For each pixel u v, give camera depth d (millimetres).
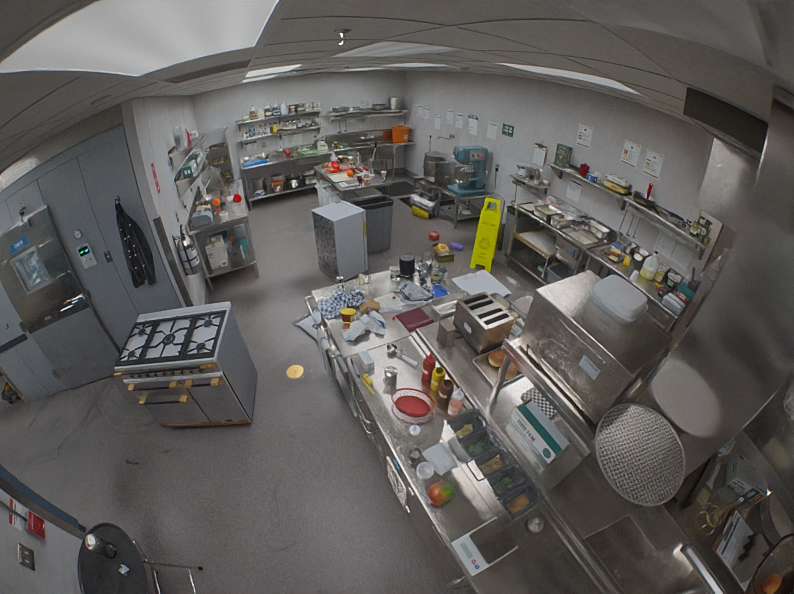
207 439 2343
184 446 2259
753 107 385
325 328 2683
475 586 999
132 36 361
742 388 447
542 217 3543
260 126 5596
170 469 2075
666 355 3019
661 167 2460
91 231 1926
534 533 1159
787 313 317
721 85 411
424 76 5588
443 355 1927
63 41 180
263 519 1898
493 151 4795
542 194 4152
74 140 1416
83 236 1898
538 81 3431
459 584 1258
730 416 480
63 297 1992
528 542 1130
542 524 1155
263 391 2770
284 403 2687
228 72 1992
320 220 3672
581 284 1255
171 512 1799
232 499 1981
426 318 2244
